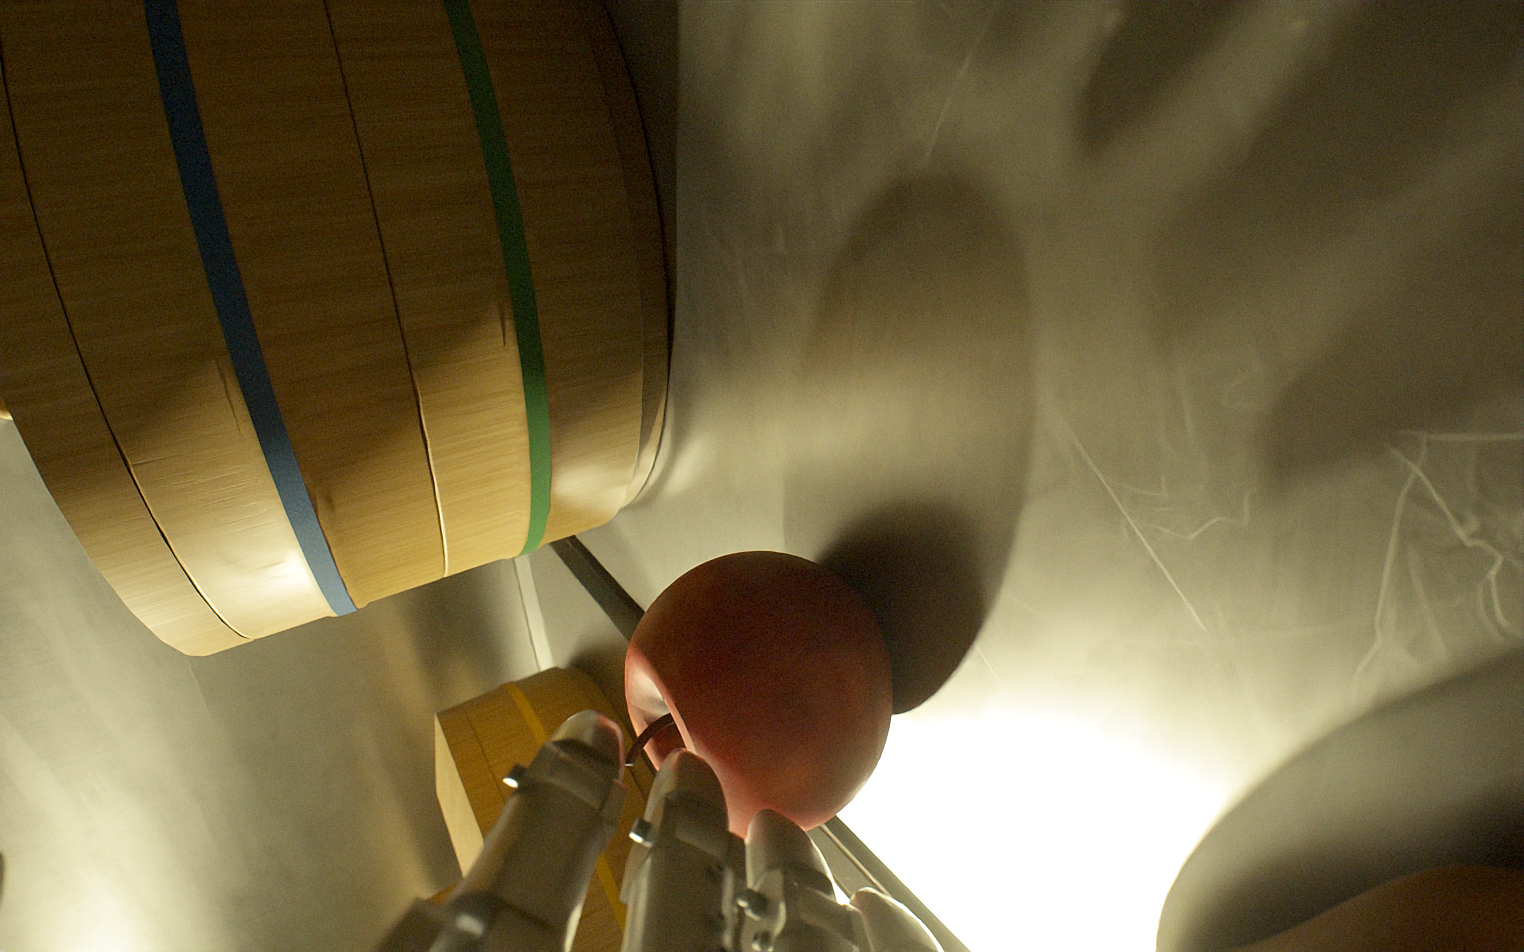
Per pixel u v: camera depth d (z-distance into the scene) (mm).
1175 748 119
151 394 157
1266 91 83
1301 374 88
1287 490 94
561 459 240
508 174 191
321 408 182
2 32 135
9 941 467
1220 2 84
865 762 166
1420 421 78
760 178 177
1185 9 87
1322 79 77
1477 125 67
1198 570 108
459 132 185
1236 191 89
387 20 178
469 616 619
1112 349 111
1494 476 73
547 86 198
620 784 100
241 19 160
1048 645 138
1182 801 120
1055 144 109
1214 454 101
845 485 181
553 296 208
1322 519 91
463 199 187
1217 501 103
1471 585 77
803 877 107
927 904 201
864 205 149
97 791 479
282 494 186
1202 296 97
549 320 209
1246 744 107
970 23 115
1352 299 81
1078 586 129
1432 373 76
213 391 165
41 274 139
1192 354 100
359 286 177
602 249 212
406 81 178
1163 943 131
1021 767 153
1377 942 75
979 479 143
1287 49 79
